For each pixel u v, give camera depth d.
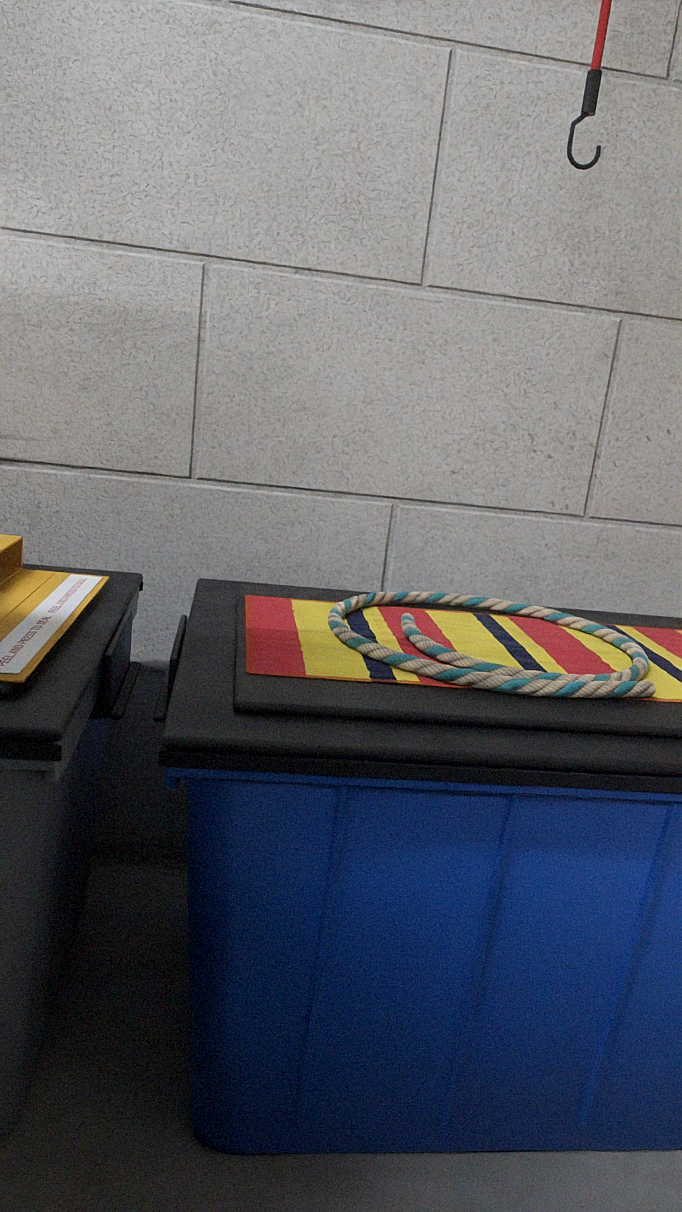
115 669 0.577
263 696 0.488
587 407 0.829
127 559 0.819
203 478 0.806
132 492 0.802
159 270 0.751
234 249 0.753
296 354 0.784
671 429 0.845
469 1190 0.555
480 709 0.507
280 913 0.494
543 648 0.645
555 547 0.866
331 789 0.468
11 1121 0.548
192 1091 0.560
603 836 0.499
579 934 0.523
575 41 0.738
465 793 0.479
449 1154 0.580
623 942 0.529
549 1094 0.569
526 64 0.739
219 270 0.757
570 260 0.789
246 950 0.500
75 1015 0.664
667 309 0.812
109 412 0.779
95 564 0.817
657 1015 0.554
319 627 0.637
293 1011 0.520
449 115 0.743
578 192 0.773
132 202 0.734
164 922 0.788
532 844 0.496
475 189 0.762
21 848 0.470
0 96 0.701
